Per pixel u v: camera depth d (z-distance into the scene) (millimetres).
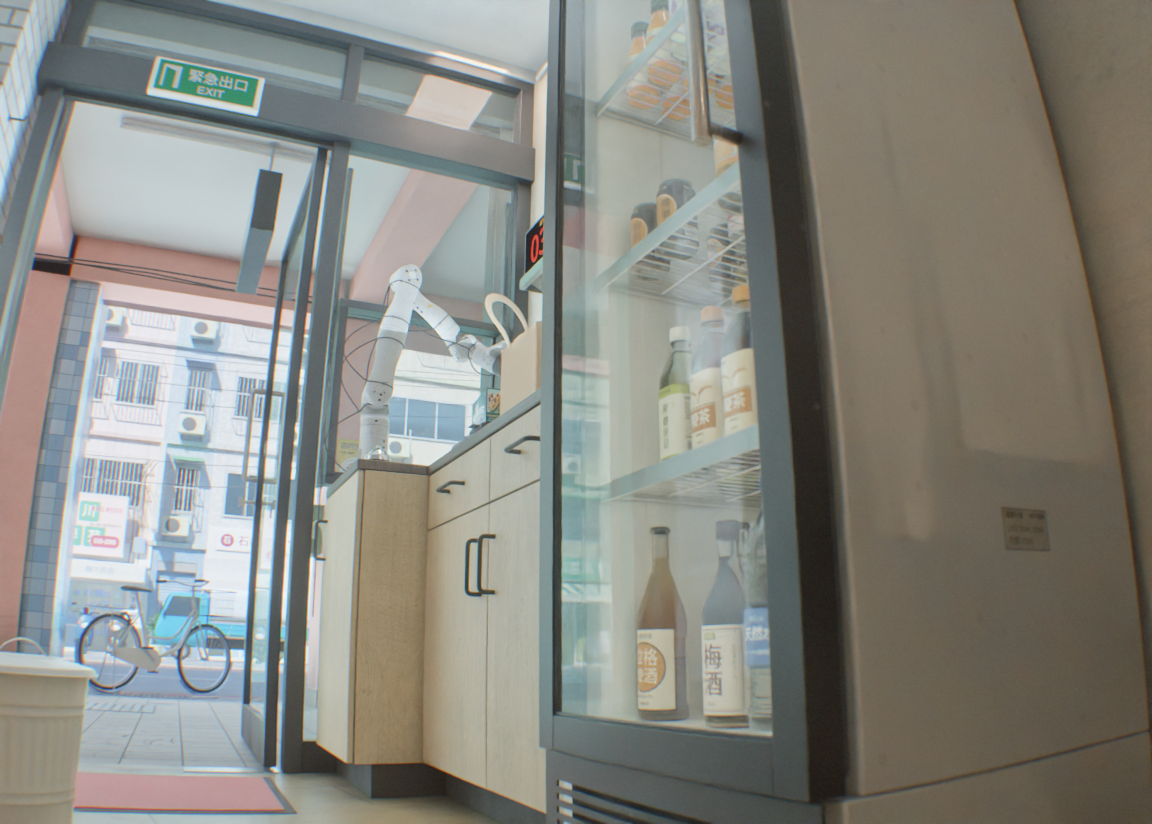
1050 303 1075
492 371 2860
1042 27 1278
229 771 2336
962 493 886
